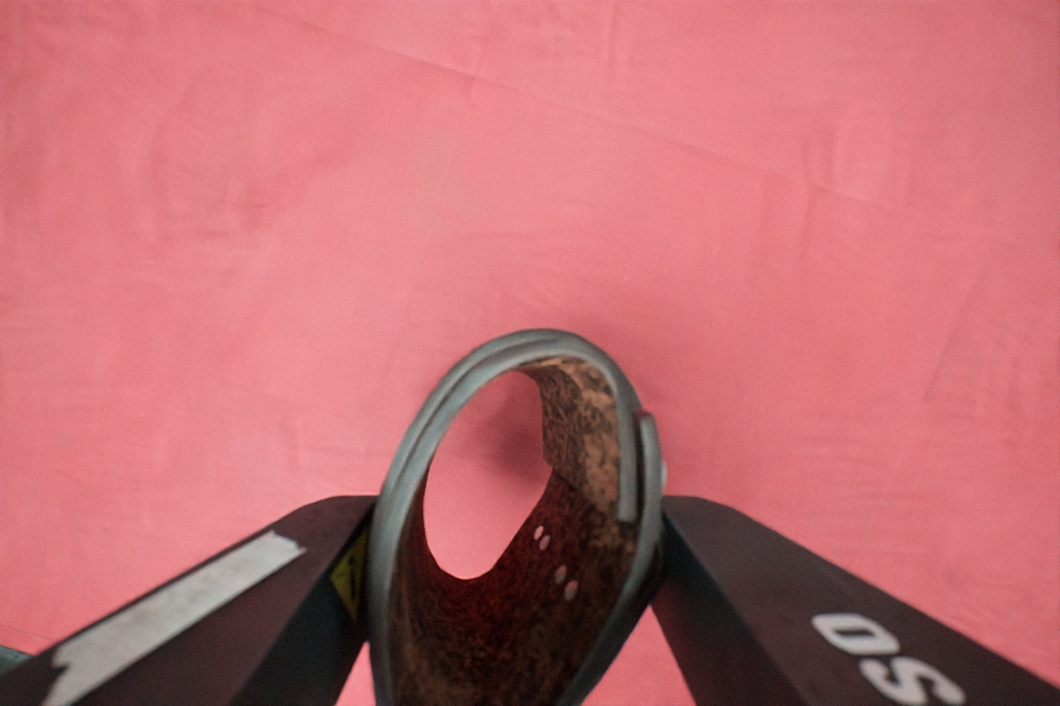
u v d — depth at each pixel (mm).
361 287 191
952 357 185
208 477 201
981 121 177
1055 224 179
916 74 176
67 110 189
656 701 203
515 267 188
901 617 54
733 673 56
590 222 185
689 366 189
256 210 190
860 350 186
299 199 189
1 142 192
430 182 186
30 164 192
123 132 189
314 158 187
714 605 61
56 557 207
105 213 193
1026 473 188
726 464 192
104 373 199
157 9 184
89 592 208
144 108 188
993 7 173
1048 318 182
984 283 182
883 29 175
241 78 186
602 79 180
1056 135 176
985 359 185
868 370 187
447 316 191
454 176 186
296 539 72
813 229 182
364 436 197
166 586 60
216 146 188
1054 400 185
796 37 176
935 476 189
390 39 182
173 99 187
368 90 184
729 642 57
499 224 187
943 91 176
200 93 187
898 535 192
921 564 193
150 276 194
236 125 187
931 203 180
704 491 194
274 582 61
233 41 184
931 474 189
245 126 187
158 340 197
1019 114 176
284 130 187
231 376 197
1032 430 186
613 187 184
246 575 62
